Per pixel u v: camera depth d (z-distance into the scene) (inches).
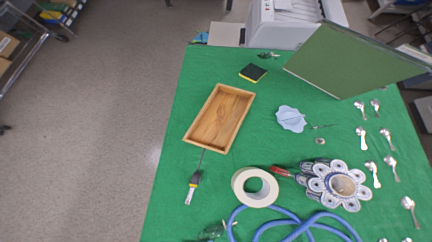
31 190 46.29
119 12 78.05
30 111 56.27
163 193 16.92
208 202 16.64
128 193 46.35
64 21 65.44
